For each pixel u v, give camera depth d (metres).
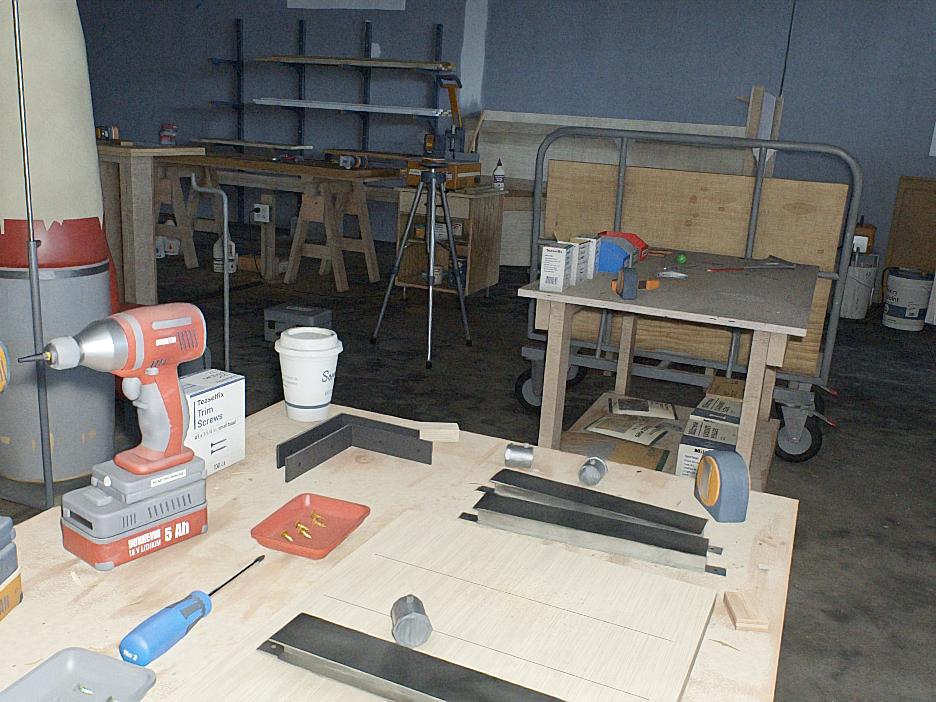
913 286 5.854
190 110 8.897
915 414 4.119
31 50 2.252
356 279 6.439
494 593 0.822
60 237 2.376
